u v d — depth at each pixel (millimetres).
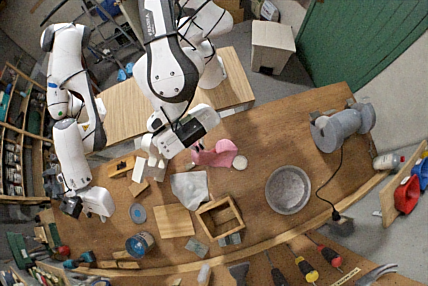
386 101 879
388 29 556
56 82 266
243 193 721
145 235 633
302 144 765
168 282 467
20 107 948
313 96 822
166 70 243
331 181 721
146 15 199
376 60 821
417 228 180
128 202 710
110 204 355
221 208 692
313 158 749
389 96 830
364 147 755
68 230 649
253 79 1850
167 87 257
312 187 718
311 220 666
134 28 1481
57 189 678
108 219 686
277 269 343
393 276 119
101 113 748
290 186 722
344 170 731
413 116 635
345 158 744
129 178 737
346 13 849
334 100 818
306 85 1835
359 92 1161
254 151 761
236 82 800
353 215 520
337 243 382
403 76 622
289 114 799
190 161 754
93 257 600
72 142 275
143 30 214
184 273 534
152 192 723
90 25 1558
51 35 205
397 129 832
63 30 243
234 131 783
